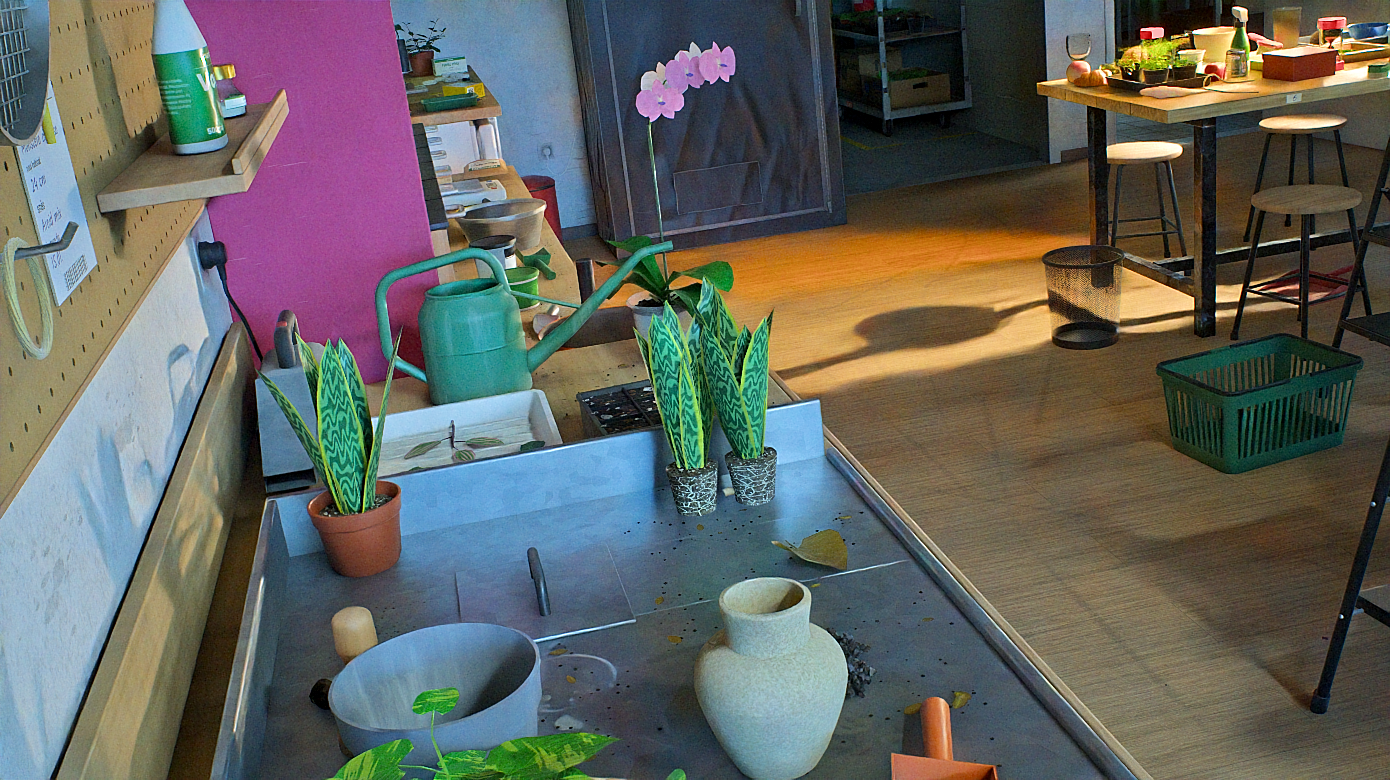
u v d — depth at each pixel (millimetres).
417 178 2039
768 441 1543
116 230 1269
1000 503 3544
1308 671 2679
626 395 1710
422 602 1330
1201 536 3252
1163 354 4457
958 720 1044
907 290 5485
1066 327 4581
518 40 6726
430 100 5113
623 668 1171
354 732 911
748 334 1397
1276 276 5113
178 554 1278
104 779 933
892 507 1426
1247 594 2978
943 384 4422
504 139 6847
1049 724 1026
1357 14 6862
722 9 6277
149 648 1113
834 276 5806
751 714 953
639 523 1446
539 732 1093
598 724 1094
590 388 1894
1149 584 3066
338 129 1996
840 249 6230
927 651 1142
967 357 4643
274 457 1637
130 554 1221
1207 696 2638
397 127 2012
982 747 1008
